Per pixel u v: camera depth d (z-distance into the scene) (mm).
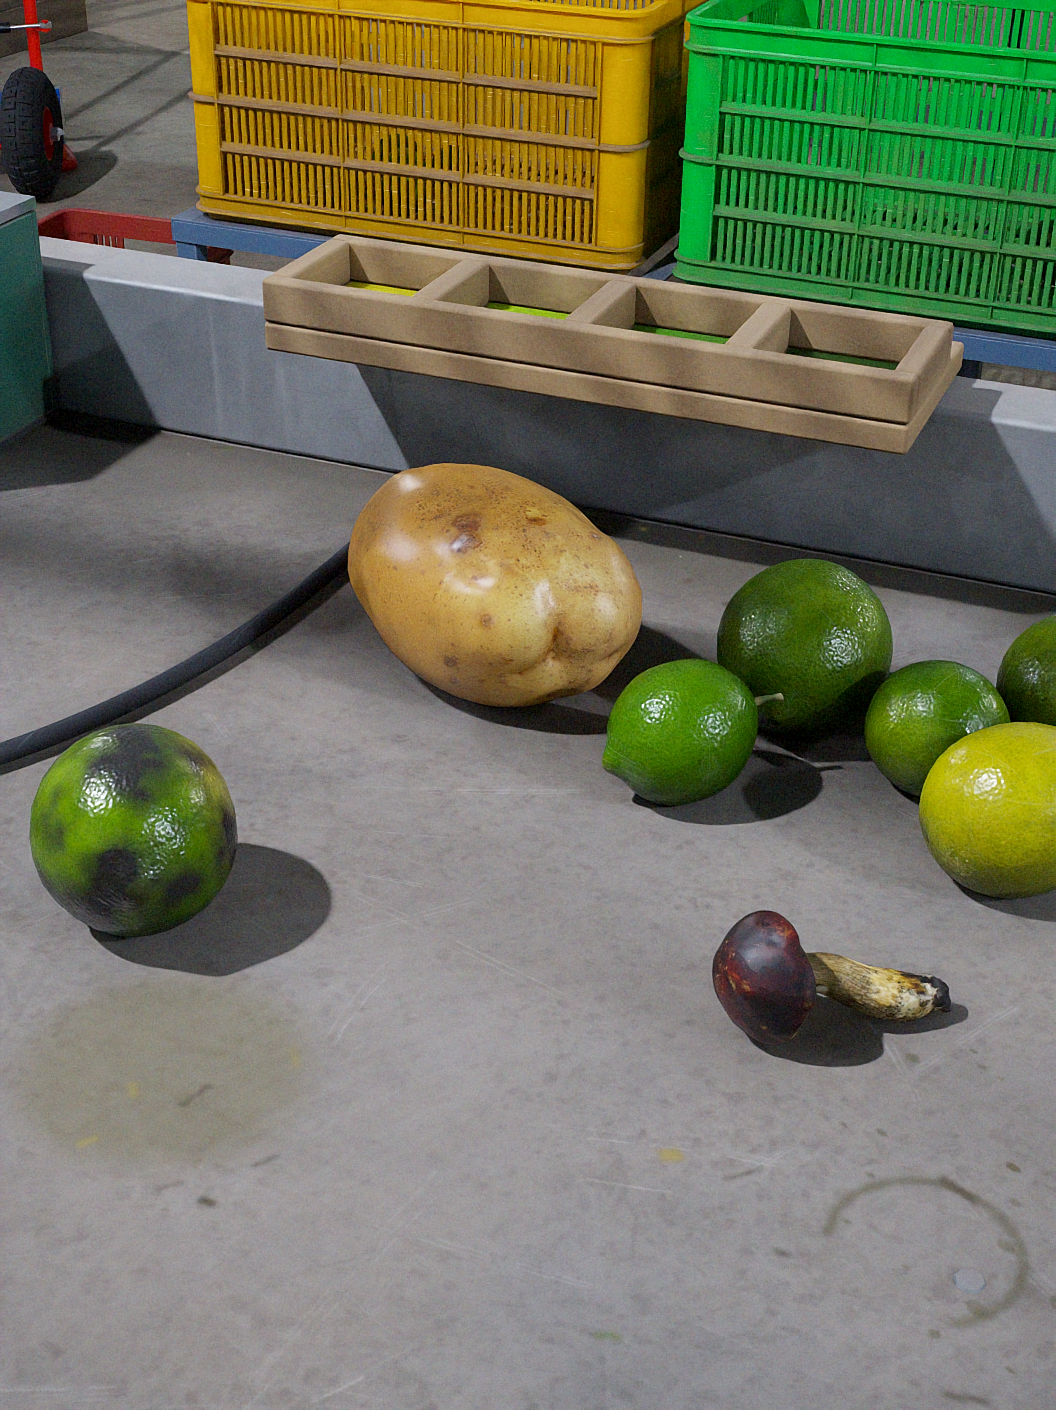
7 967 570
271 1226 484
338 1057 538
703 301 788
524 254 2423
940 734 628
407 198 2515
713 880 613
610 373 751
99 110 4250
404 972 571
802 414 729
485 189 2693
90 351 906
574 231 2546
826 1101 526
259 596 772
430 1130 514
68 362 914
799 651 654
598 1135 514
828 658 654
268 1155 505
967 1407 441
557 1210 490
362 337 787
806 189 2671
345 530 825
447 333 770
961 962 579
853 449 786
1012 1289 471
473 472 691
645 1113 521
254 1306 462
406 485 697
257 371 877
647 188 2377
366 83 2402
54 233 3080
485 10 2303
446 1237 482
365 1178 499
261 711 696
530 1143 511
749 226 2304
